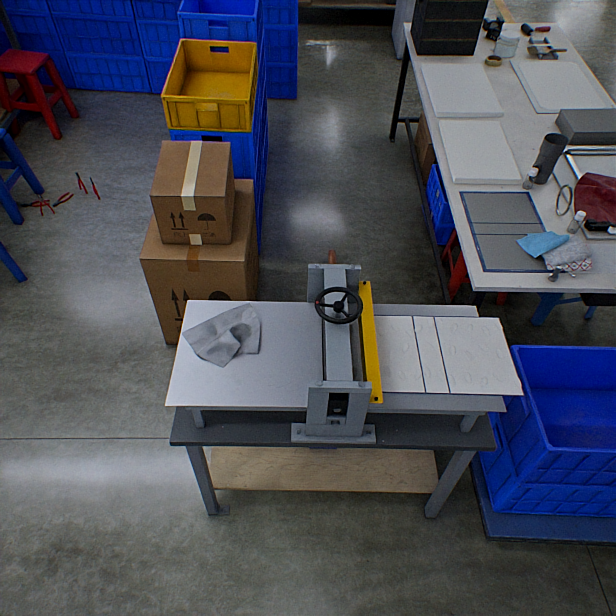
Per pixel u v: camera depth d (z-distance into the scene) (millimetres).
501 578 2009
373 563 2024
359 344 1631
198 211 2130
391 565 2022
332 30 5268
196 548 2043
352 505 2163
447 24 3040
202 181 2137
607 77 4696
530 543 2095
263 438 1566
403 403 1498
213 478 2037
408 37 3325
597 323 2849
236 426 1590
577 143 2548
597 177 2360
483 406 1501
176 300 2408
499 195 2286
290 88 4309
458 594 1968
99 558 2017
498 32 3286
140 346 2666
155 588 1954
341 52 4961
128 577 1976
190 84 2773
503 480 1918
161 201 2089
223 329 1652
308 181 3640
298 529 2096
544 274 1974
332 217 3390
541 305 2751
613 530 1979
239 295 2380
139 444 2316
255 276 2820
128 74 4244
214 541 2060
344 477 2053
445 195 3283
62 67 4220
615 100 4435
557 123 2664
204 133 2506
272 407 1489
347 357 1408
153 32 4002
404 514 2147
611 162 2442
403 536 2091
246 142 2552
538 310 2778
